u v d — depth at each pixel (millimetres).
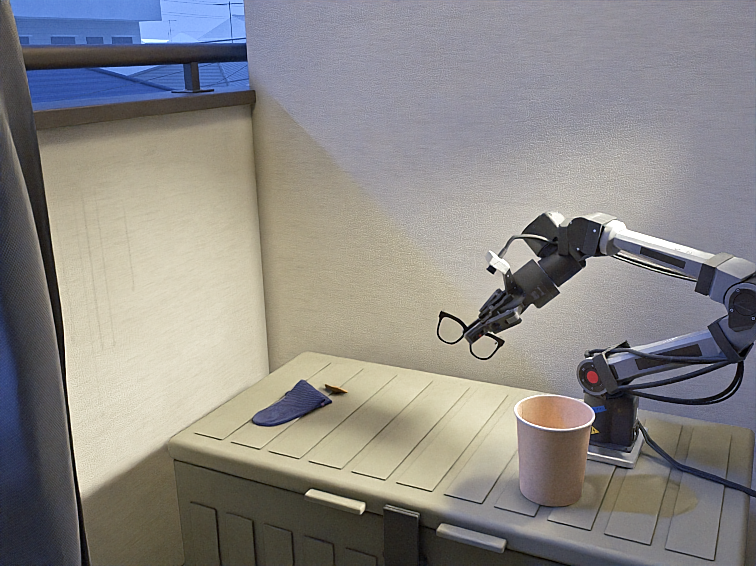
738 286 1064
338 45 1639
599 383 1259
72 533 379
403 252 1702
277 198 1814
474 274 1639
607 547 1060
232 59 1800
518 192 1548
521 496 1180
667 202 1426
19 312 335
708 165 1378
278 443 1357
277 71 1723
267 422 1424
